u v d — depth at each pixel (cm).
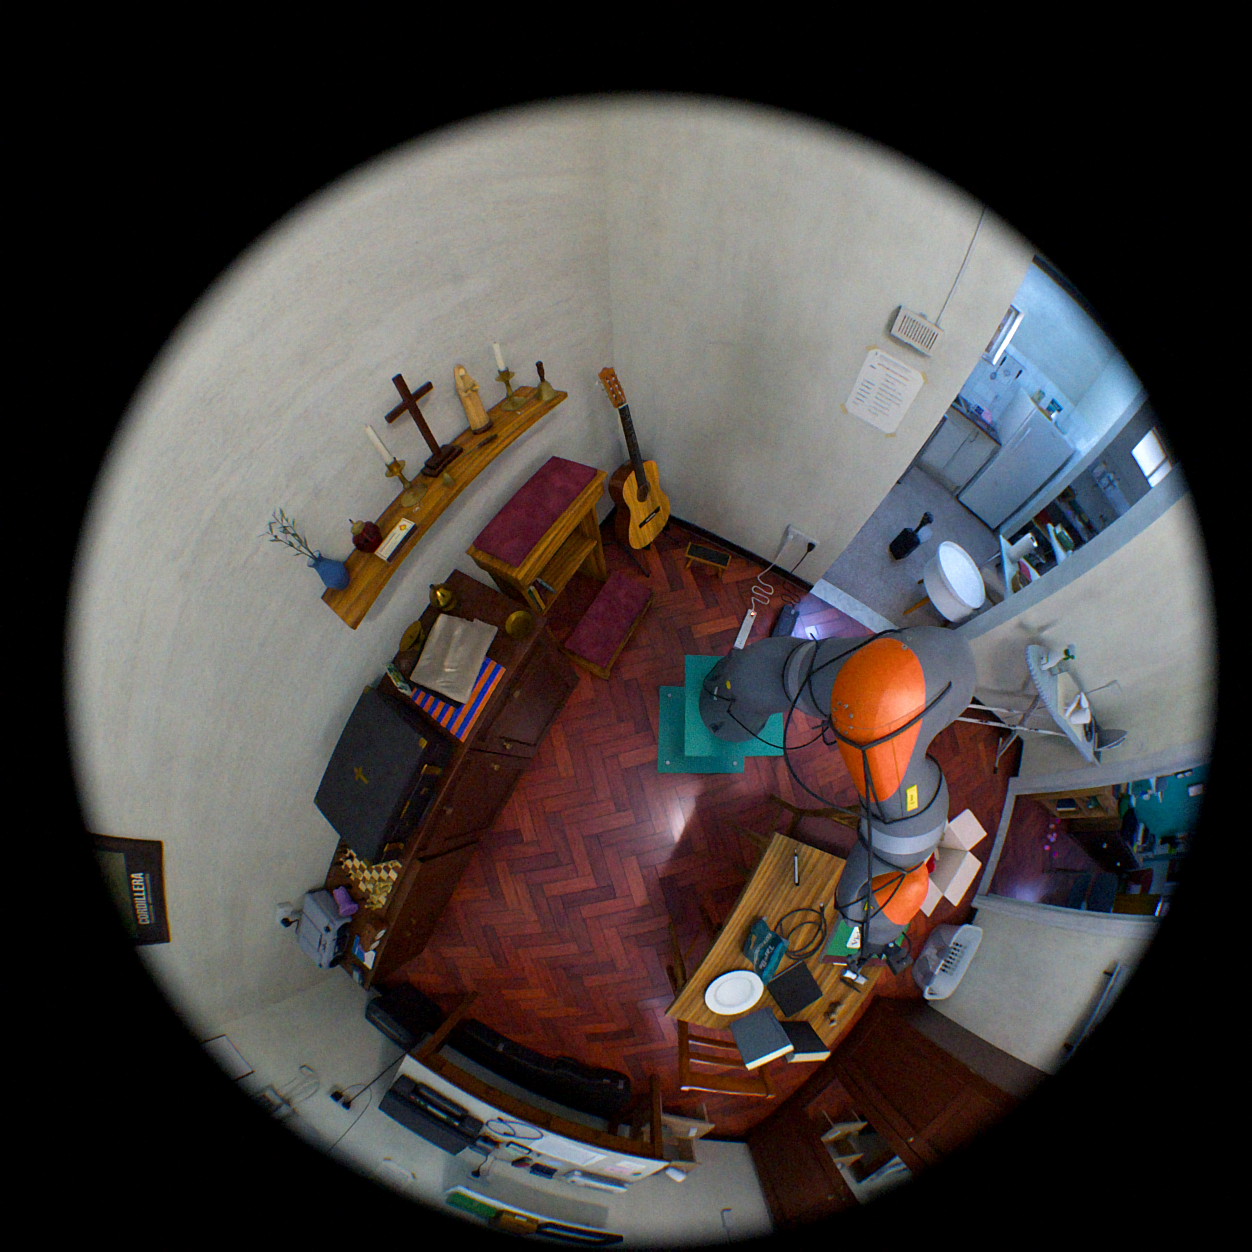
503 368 69.9
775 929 83.1
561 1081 100.1
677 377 114.8
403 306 37.0
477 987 131.3
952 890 114.9
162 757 23.9
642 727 176.0
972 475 201.0
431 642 101.2
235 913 42.4
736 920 85.2
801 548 171.2
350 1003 90.7
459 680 98.4
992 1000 63.9
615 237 58.0
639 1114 95.5
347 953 83.1
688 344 97.3
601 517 199.8
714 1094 104.8
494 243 38.0
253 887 53.6
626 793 166.6
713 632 190.3
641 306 86.8
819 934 82.0
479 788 119.8
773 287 61.1
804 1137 54.6
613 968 138.9
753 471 143.8
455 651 100.3
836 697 34.9
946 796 32.4
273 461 35.7
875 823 36.5
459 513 100.7
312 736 77.5
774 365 90.3
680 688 180.2
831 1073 91.9
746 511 170.1
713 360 100.0
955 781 161.7
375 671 97.2
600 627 173.5
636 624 178.8
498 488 110.9
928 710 27.5
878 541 211.8
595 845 159.1
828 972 77.1
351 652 84.0
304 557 55.9
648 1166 41.1
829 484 126.1
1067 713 82.7
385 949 89.5
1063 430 89.0
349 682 87.3
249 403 22.3
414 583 98.0
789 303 64.3
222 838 42.8
